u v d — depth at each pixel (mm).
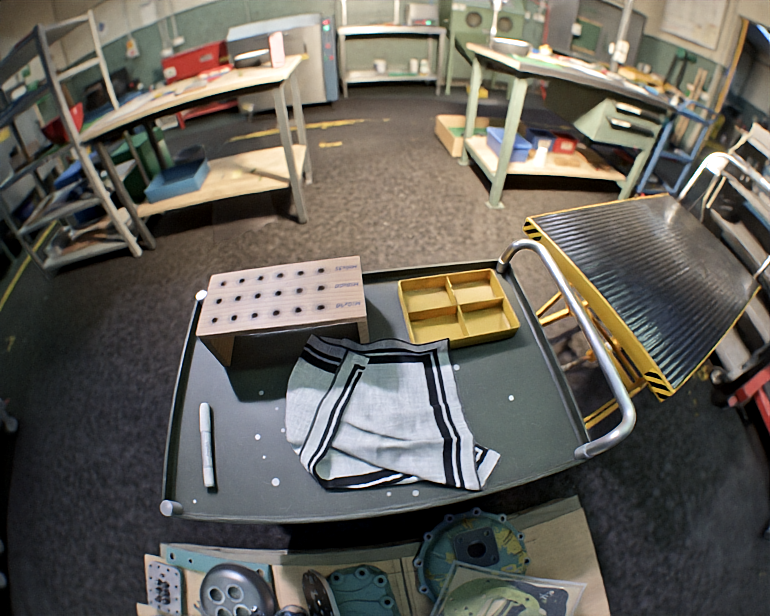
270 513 363
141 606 395
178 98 915
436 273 662
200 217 1675
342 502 383
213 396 471
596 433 933
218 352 471
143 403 936
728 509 644
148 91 2646
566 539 609
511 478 407
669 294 507
